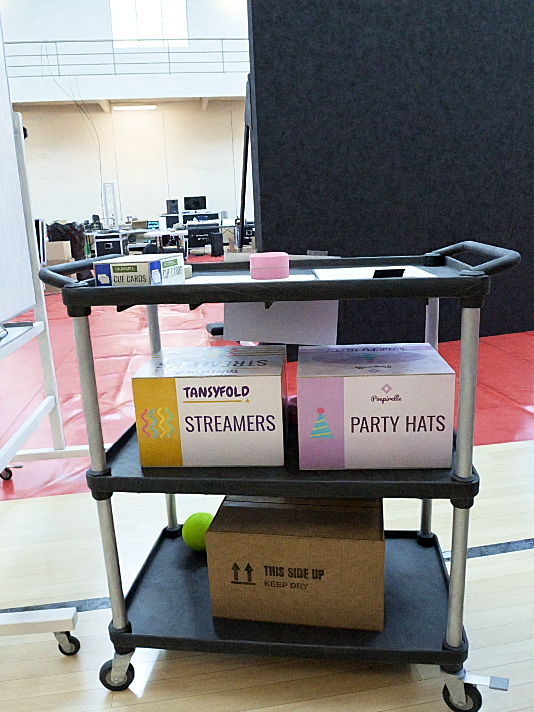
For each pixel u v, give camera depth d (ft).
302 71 11.099
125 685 3.847
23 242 6.273
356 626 3.750
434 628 3.723
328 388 3.410
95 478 3.428
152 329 4.512
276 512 3.977
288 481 3.271
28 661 4.159
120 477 3.409
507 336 13.848
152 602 4.116
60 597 4.888
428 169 12.428
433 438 3.439
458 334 13.631
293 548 3.686
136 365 12.695
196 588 4.257
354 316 12.637
